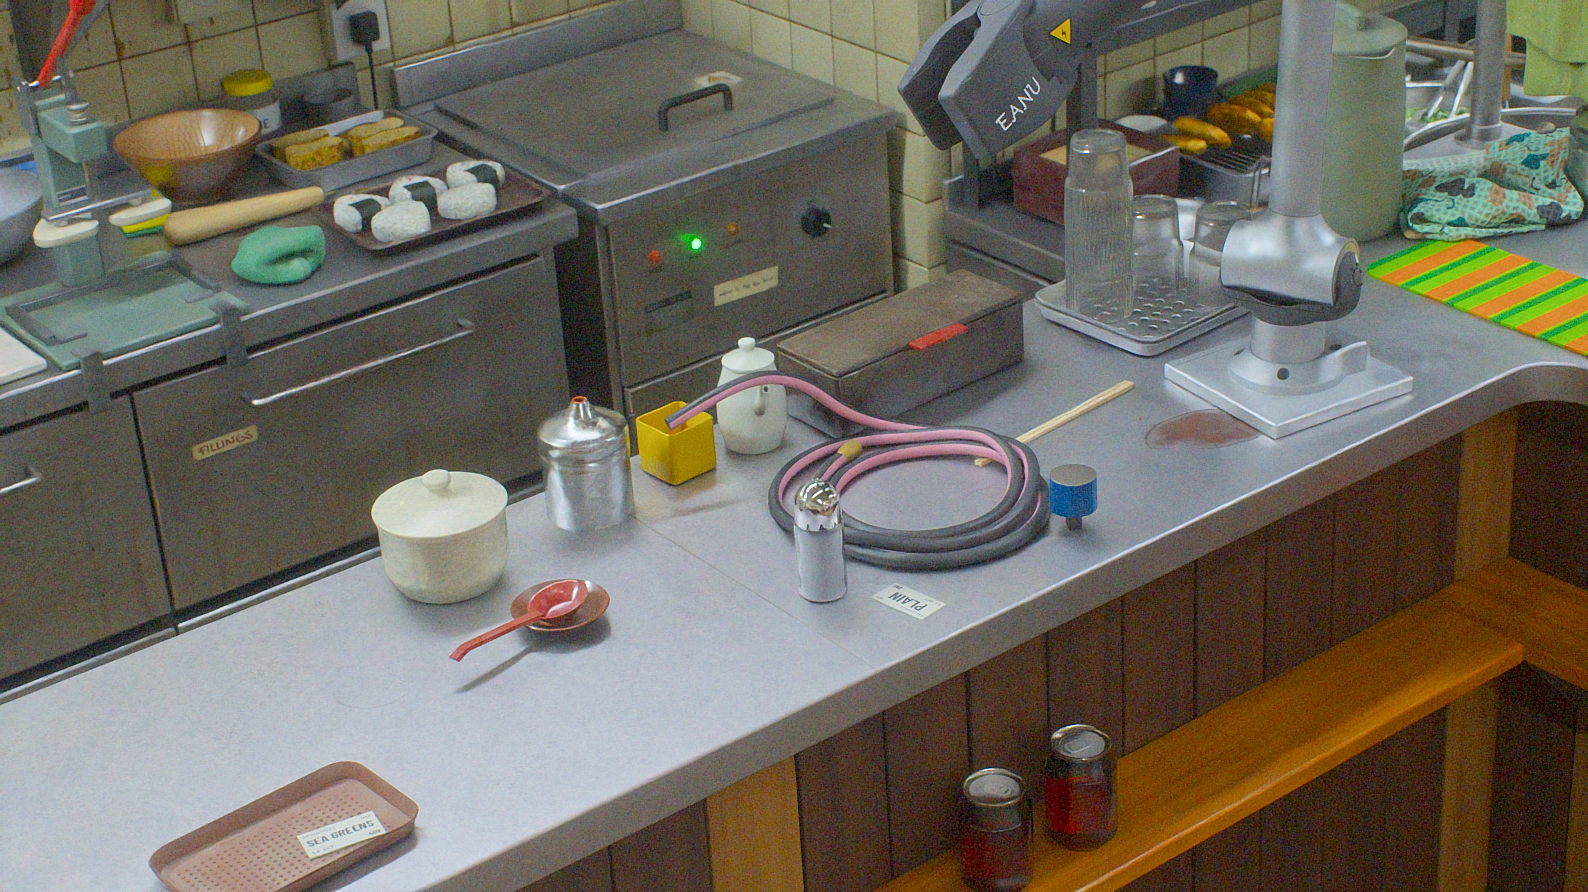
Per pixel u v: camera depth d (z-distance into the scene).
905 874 2.287
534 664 2.026
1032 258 3.548
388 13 3.708
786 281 3.613
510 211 3.271
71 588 3.068
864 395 2.332
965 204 3.680
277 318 3.083
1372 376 2.353
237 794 1.892
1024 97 1.931
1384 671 2.533
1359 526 2.544
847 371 2.309
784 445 2.332
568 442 2.178
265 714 1.985
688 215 3.468
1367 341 2.452
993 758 2.315
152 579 3.131
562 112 3.629
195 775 1.918
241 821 1.849
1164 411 2.348
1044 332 2.512
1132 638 2.385
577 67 3.797
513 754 1.916
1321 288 2.283
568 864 1.856
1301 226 2.289
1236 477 2.229
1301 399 2.320
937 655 2.025
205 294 3.078
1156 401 2.367
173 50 3.525
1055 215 3.586
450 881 1.792
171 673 2.047
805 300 3.647
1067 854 2.300
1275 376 2.332
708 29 3.976
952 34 1.971
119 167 3.509
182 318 3.032
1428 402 2.333
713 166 3.461
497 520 2.106
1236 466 2.247
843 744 2.189
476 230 3.255
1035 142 3.634
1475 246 2.624
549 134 3.555
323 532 3.259
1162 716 2.451
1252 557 2.455
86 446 3.019
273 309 3.077
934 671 2.029
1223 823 2.349
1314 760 2.408
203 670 2.048
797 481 2.269
